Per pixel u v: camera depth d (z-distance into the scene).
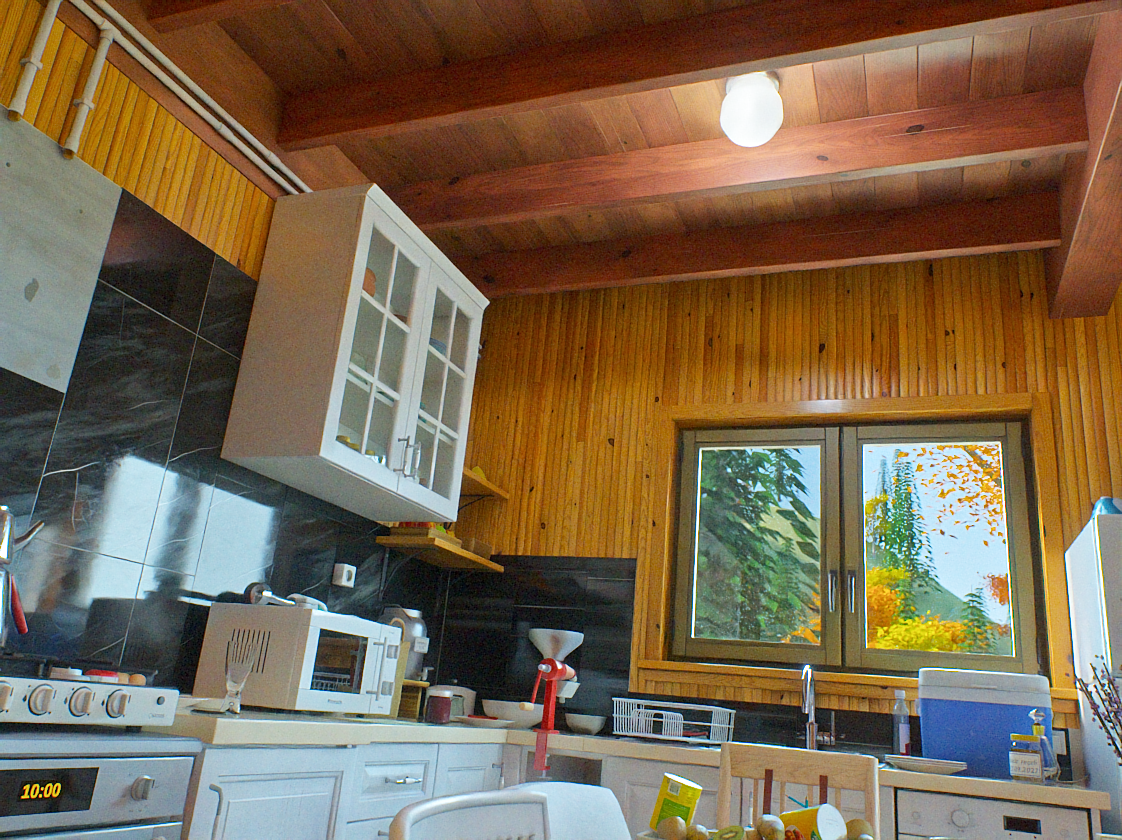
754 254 3.229
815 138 2.691
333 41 2.556
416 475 2.753
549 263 3.537
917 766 2.389
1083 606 2.602
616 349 3.756
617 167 2.917
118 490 2.158
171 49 2.362
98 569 2.098
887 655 3.044
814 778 2.007
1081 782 2.705
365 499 2.846
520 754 2.763
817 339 3.457
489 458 3.805
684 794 1.695
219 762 1.631
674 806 1.691
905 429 3.266
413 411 2.826
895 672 3.060
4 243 1.906
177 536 2.326
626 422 3.630
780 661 3.161
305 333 2.525
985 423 3.174
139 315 2.233
